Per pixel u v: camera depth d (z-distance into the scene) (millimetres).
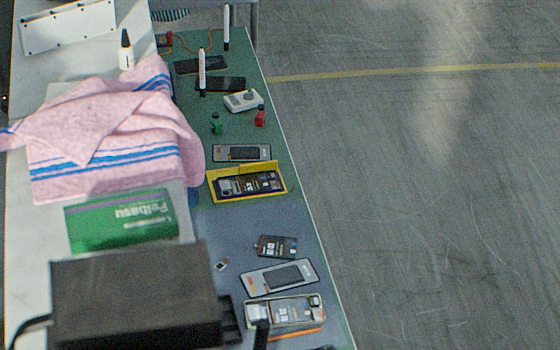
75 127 1462
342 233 3038
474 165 3302
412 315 2815
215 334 956
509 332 2784
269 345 1751
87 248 1298
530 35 3956
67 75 1651
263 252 1904
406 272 2933
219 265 1877
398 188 3197
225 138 2158
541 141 3423
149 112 1545
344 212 3105
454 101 3564
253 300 1814
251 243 1926
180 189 1444
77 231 1299
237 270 1875
